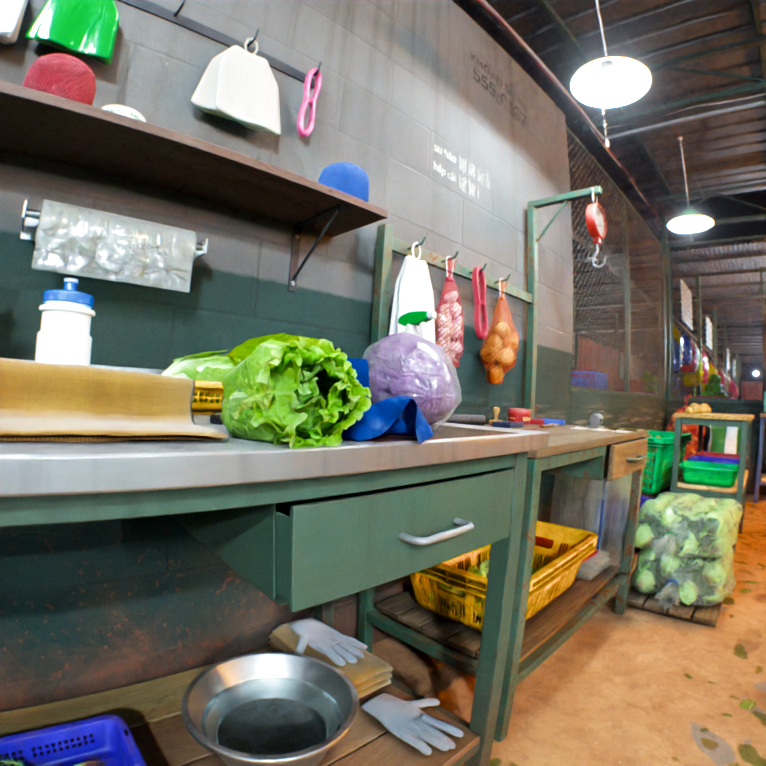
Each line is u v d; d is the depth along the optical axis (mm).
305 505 442
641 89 1386
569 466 1304
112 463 292
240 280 1011
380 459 482
